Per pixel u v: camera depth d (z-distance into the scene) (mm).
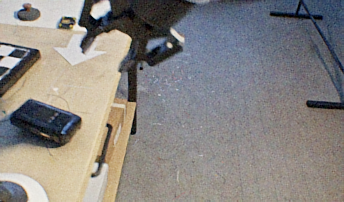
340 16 3187
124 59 481
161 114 2006
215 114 2038
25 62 758
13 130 636
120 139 1516
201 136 1893
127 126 1579
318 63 2545
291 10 3210
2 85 694
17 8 995
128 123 1595
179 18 378
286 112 2097
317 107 2145
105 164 1282
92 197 1172
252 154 1820
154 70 2332
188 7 362
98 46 873
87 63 814
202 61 2457
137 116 1979
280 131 1967
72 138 632
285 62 2524
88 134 642
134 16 398
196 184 1649
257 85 2286
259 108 2108
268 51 2624
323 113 2115
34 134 633
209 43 2653
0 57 763
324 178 1731
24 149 604
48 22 946
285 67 2473
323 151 1872
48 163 585
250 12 3116
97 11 1016
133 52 465
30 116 608
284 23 2999
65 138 590
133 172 1677
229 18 2997
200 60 2465
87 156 602
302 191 1661
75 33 913
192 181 1661
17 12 946
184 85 2230
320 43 2775
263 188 1659
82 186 561
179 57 2475
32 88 731
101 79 771
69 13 994
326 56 2629
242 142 1881
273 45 2698
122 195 1575
